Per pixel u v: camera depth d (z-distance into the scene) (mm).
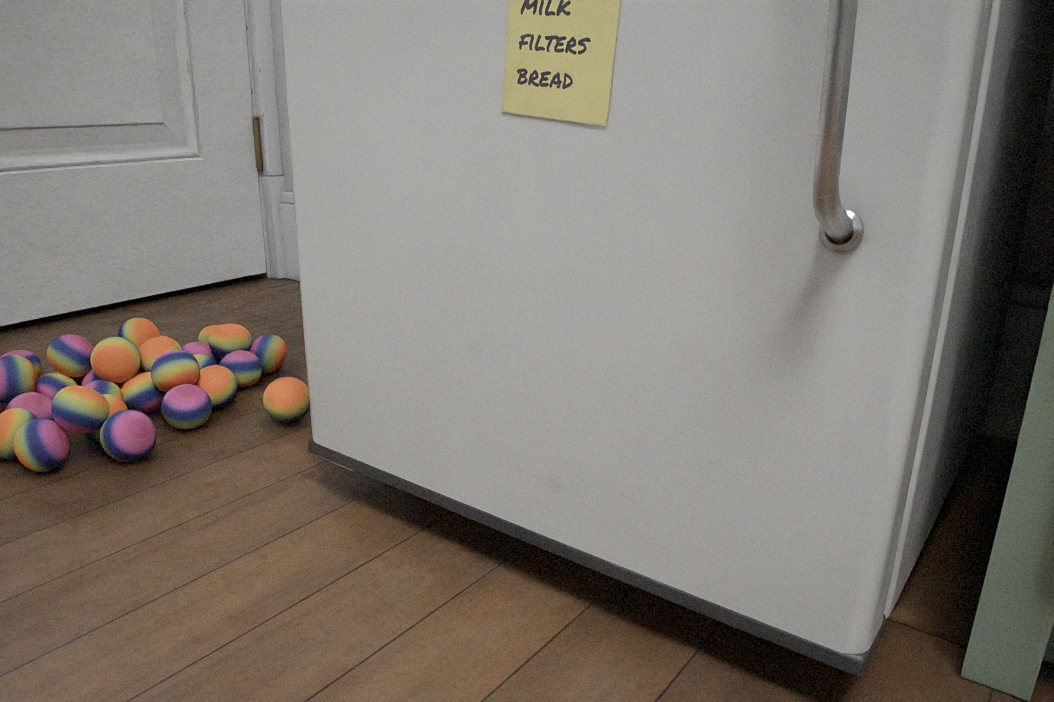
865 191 364
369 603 554
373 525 656
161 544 622
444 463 594
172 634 517
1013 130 509
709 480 456
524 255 498
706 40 392
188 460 769
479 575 589
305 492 710
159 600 552
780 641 452
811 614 436
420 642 515
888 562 421
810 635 440
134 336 930
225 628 524
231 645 508
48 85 1157
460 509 595
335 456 677
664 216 431
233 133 1420
